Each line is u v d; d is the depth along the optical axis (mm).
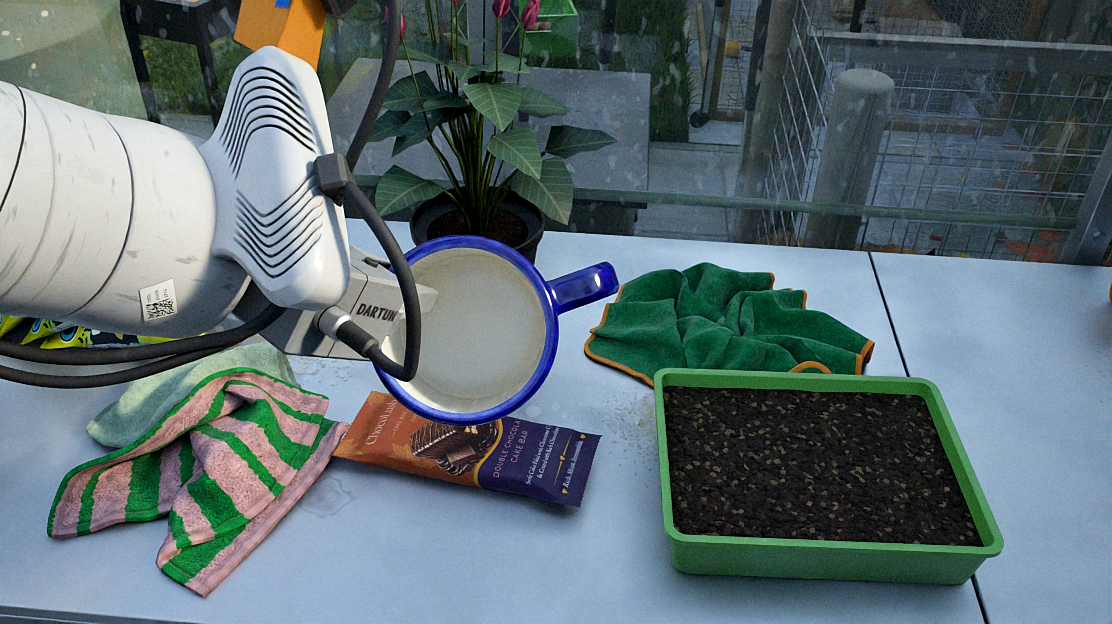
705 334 816
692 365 813
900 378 764
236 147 317
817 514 664
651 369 840
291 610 637
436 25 3803
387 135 771
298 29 330
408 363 321
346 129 1398
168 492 702
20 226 261
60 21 1271
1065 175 2599
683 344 825
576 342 873
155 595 644
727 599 651
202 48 1868
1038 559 683
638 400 811
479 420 450
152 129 315
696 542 627
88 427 758
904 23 3375
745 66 3549
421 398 471
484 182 816
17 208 259
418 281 531
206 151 322
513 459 718
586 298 462
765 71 1645
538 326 537
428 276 534
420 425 744
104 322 311
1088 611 649
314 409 773
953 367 855
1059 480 746
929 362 860
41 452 749
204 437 711
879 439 725
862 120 1050
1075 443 780
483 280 538
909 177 2888
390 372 329
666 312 864
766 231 1693
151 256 300
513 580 660
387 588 652
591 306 918
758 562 648
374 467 743
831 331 859
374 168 1304
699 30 3753
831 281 960
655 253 995
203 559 664
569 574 665
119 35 1414
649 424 788
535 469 709
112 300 300
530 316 539
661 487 665
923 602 652
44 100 281
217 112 1950
